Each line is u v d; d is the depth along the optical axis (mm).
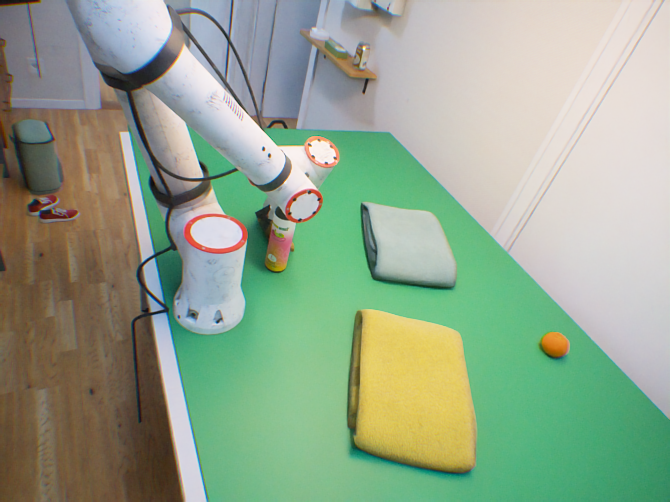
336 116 2468
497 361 1058
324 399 865
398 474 787
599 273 1298
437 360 932
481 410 938
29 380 1624
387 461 800
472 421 841
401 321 997
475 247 1416
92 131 2982
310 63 2626
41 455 1448
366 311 992
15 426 1494
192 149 832
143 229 1104
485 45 1544
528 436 917
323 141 973
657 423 1033
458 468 803
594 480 875
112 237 2282
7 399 1553
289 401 843
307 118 2771
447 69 1712
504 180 1547
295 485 729
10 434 1472
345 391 891
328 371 917
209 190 894
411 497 761
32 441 1473
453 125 1722
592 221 1297
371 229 1261
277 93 3695
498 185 1572
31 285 1938
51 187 2388
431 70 1787
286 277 1097
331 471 761
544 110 1383
